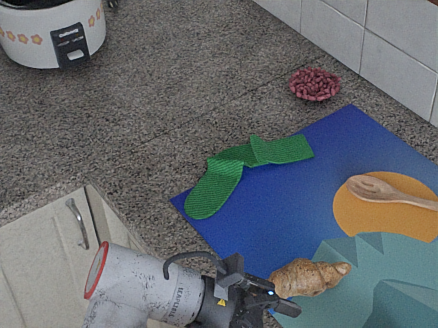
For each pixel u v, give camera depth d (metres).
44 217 1.467
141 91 1.575
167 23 1.759
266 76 1.590
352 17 1.517
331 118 1.473
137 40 1.714
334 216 1.284
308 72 1.552
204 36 1.712
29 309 1.608
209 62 1.638
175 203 1.326
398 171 1.356
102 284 0.917
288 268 1.155
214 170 1.374
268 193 1.332
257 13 1.770
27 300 1.587
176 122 1.495
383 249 1.226
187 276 0.961
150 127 1.488
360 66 1.569
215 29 1.731
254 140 1.398
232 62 1.634
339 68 1.596
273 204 1.312
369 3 1.454
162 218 1.307
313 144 1.421
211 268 1.220
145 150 1.439
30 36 1.554
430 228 1.254
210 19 1.762
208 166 1.377
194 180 1.372
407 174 1.349
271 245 1.244
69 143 1.465
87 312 0.921
